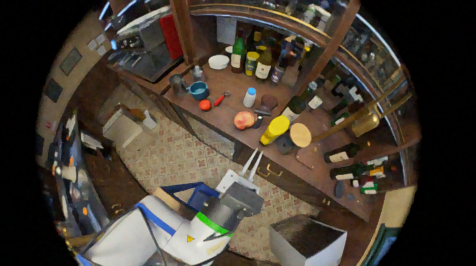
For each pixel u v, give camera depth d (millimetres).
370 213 338
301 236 682
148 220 151
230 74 690
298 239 655
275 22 239
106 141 1475
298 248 532
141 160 1399
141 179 1312
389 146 191
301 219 1012
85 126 899
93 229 287
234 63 614
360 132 202
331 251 345
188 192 1297
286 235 796
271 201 1272
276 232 917
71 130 568
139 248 96
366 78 173
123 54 892
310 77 359
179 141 1500
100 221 346
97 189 495
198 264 74
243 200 166
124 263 51
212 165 1410
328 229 576
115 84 1923
